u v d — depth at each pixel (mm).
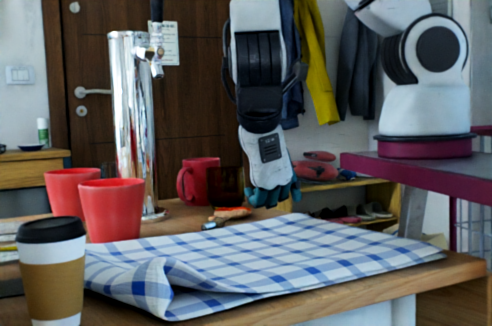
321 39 3403
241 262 805
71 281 600
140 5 2995
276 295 703
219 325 626
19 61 2735
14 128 2743
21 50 2736
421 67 1026
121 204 971
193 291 704
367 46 3503
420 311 945
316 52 3315
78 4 2846
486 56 3119
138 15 2993
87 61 2884
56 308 596
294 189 982
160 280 627
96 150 2934
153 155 1187
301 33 3373
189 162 1325
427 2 1032
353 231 934
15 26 2717
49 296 592
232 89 3279
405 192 1259
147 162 1174
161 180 3111
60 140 2833
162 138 3098
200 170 1320
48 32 2775
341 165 1221
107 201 964
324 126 3602
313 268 744
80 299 616
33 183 2484
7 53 2708
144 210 1176
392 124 1056
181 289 717
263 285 694
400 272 777
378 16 1028
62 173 1256
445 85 1036
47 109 2808
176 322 628
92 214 976
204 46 3180
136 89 1152
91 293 737
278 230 994
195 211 1274
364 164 1111
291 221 1036
